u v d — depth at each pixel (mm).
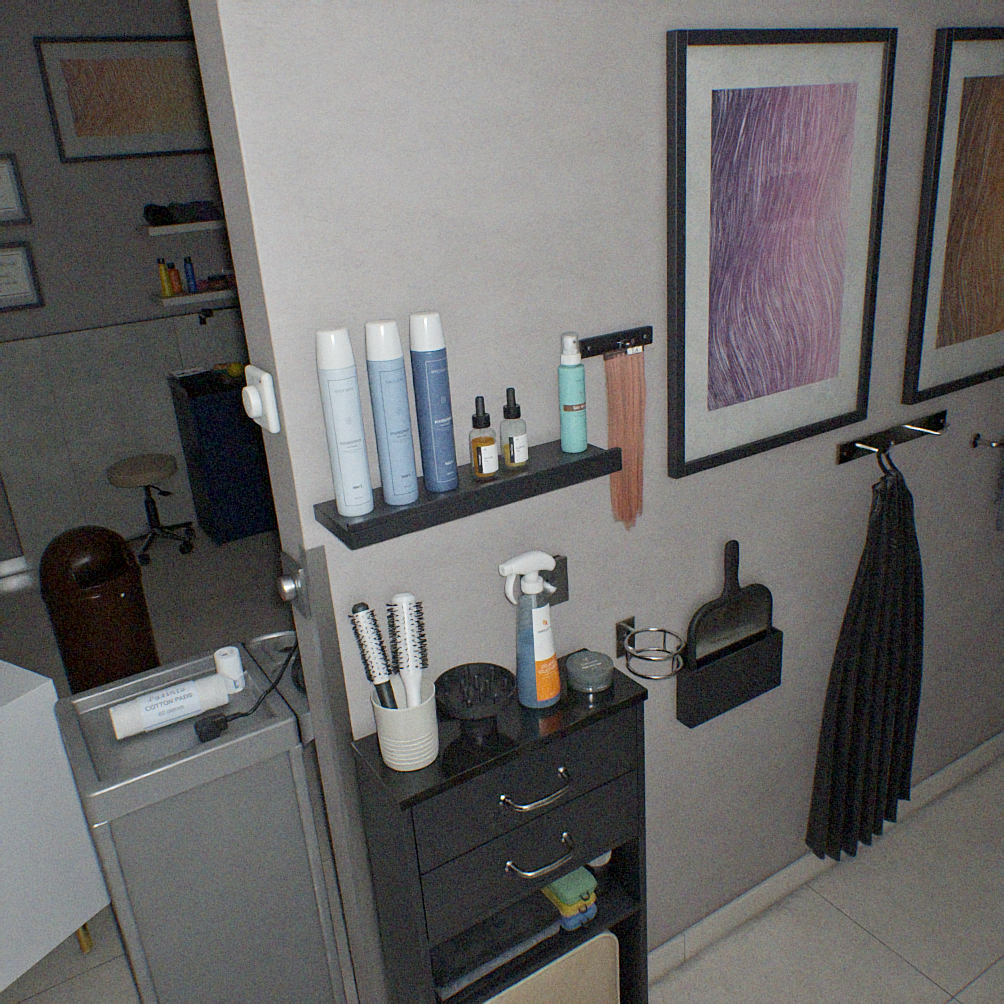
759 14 1479
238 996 1663
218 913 1590
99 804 1411
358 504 1239
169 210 4104
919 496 2104
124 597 2911
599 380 1512
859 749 2090
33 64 3892
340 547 1341
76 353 4282
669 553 1715
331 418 1196
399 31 1179
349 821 1487
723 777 2001
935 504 2149
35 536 4408
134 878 1486
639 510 1594
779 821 2169
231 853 1571
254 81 1103
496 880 1450
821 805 2093
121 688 1691
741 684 1870
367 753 1398
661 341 1560
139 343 4417
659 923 2025
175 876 1525
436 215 1277
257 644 1823
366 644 1350
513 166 1319
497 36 1252
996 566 2383
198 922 1574
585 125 1364
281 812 1602
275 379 1231
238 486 4501
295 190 1165
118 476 4246
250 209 1144
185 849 1521
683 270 1511
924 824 2448
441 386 1256
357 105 1177
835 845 2166
